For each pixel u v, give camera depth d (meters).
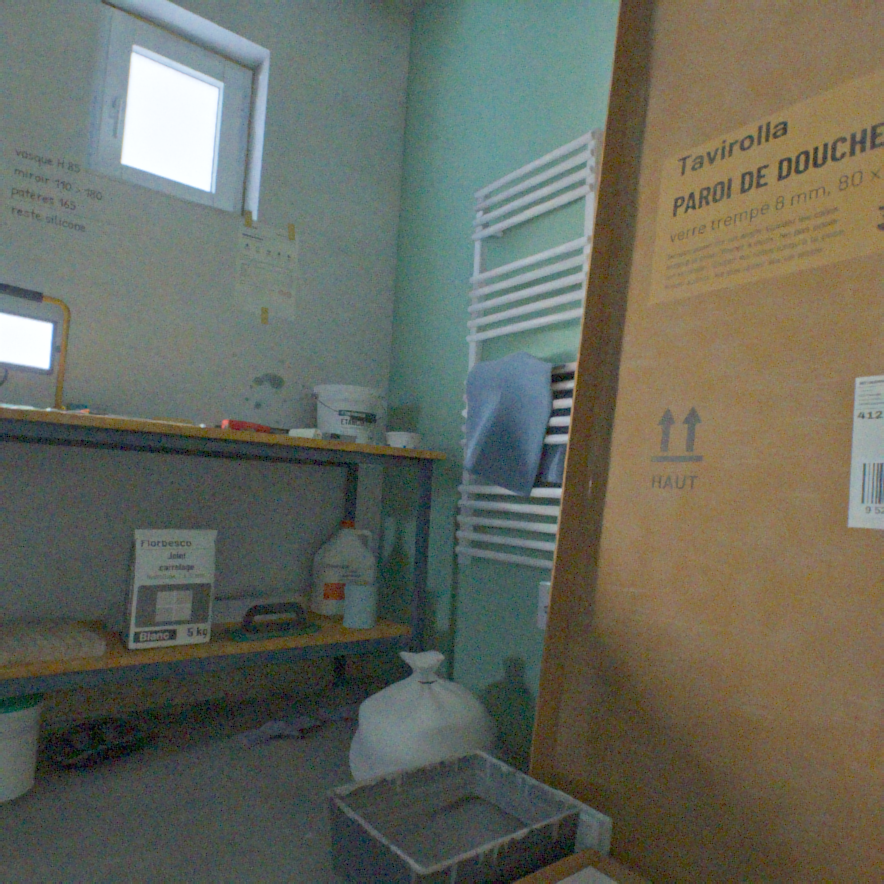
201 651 1.478
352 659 2.271
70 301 1.763
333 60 2.284
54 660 1.331
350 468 2.201
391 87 2.434
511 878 1.034
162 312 1.909
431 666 1.438
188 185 2.068
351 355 2.299
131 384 1.852
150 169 2.033
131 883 1.058
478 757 1.351
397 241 2.433
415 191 2.365
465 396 1.857
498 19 2.063
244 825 1.256
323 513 2.216
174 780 1.426
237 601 1.797
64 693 1.731
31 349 1.558
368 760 1.382
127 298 1.851
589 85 1.722
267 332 2.108
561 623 1.364
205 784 1.415
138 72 2.018
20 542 1.679
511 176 1.783
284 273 2.148
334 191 2.273
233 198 2.158
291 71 2.183
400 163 2.451
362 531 2.063
